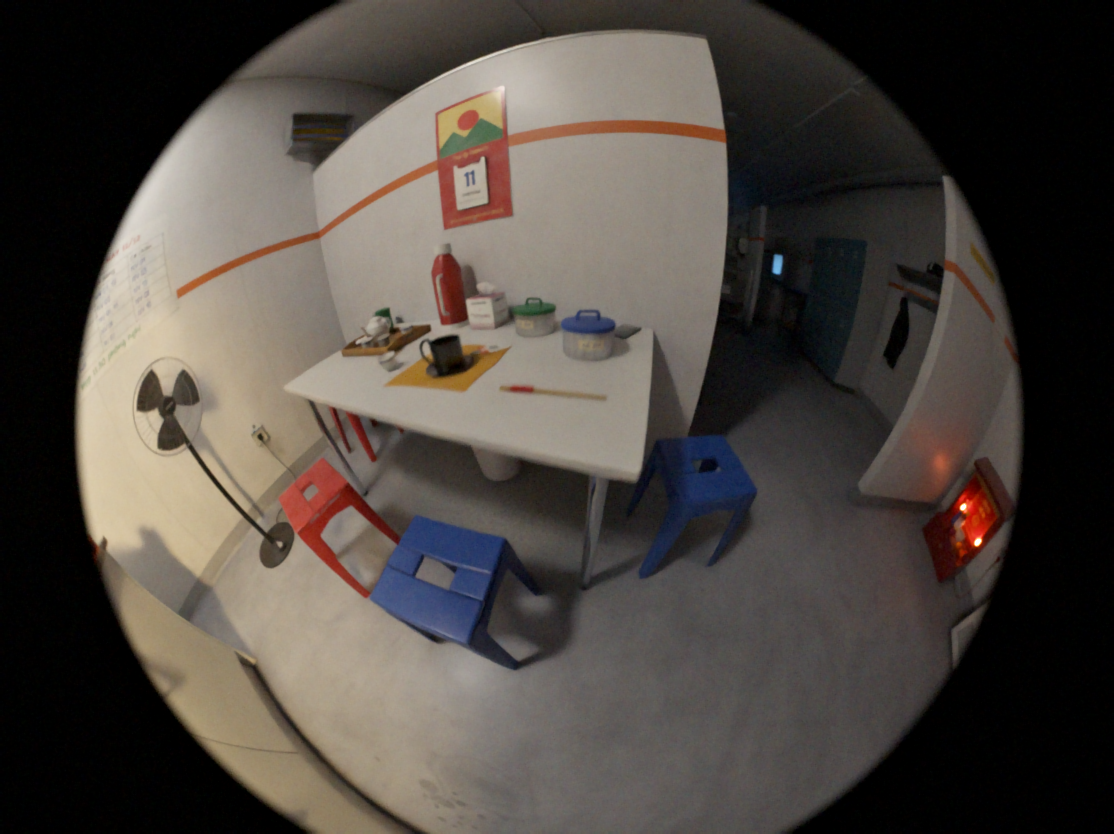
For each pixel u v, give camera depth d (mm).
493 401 543
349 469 1143
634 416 478
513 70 373
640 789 232
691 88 290
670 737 381
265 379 1031
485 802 207
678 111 378
